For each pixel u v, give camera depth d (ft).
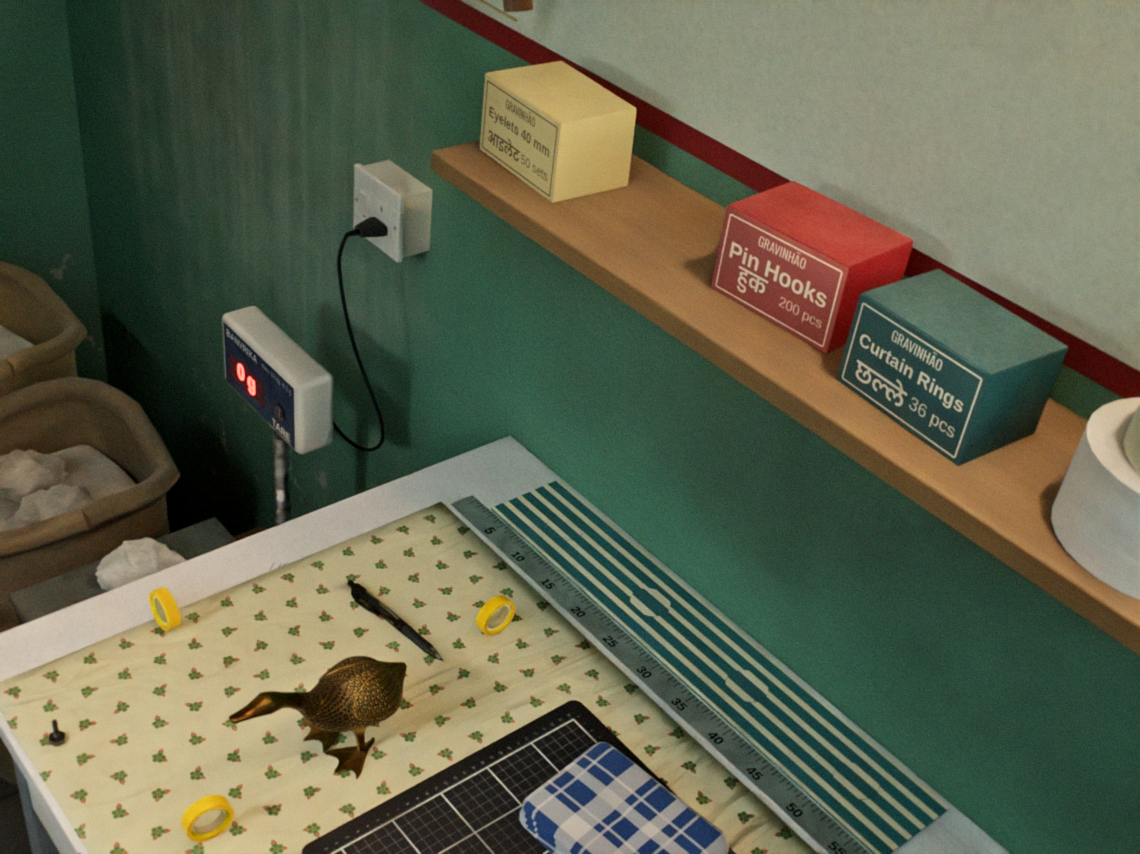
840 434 3.099
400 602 4.427
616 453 4.751
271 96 5.901
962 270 3.368
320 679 3.826
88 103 7.620
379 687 3.788
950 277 3.211
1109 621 2.687
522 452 5.161
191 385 7.766
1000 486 2.964
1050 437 3.143
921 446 3.057
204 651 4.162
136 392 8.556
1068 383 3.233
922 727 3.993
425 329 5.507
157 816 3.659
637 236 3.740
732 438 4.245
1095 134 2.979
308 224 6.012
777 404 3.230
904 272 3.510
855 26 3.386
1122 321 3.072
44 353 7.013
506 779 3.877
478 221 4.962
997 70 3.117
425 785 3.829
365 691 3.765
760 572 4.346
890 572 3.893
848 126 3.502
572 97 3.862
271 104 5.925
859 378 3.183
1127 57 2.868
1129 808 3.494
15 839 6.738
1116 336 3.096
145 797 3.705
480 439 5.444
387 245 5.222
